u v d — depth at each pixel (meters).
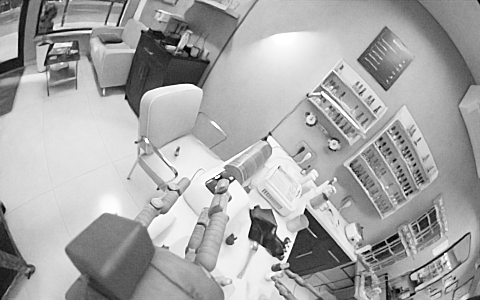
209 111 1.532
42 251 0.340
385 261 0.944
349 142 0.972
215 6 0.921
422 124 0.608
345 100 0.898
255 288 0.430
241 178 0.689
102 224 0.054
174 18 1.069
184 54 1.098
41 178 0.569
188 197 0.513
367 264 1.077
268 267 0.515
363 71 0.765
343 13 0.659
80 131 1.017
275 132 1.264
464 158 0.357
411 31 0.411
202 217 0.215
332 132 1.029
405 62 0.545
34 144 0.597
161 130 0.827
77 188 0.780
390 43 0.559
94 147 1.051
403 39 0.486
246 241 0.550
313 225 0.990
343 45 0.769
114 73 1.289
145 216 0.128
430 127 0.566
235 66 1.237
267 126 1.282
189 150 1.092
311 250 1.054
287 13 0.860
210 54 1.310
